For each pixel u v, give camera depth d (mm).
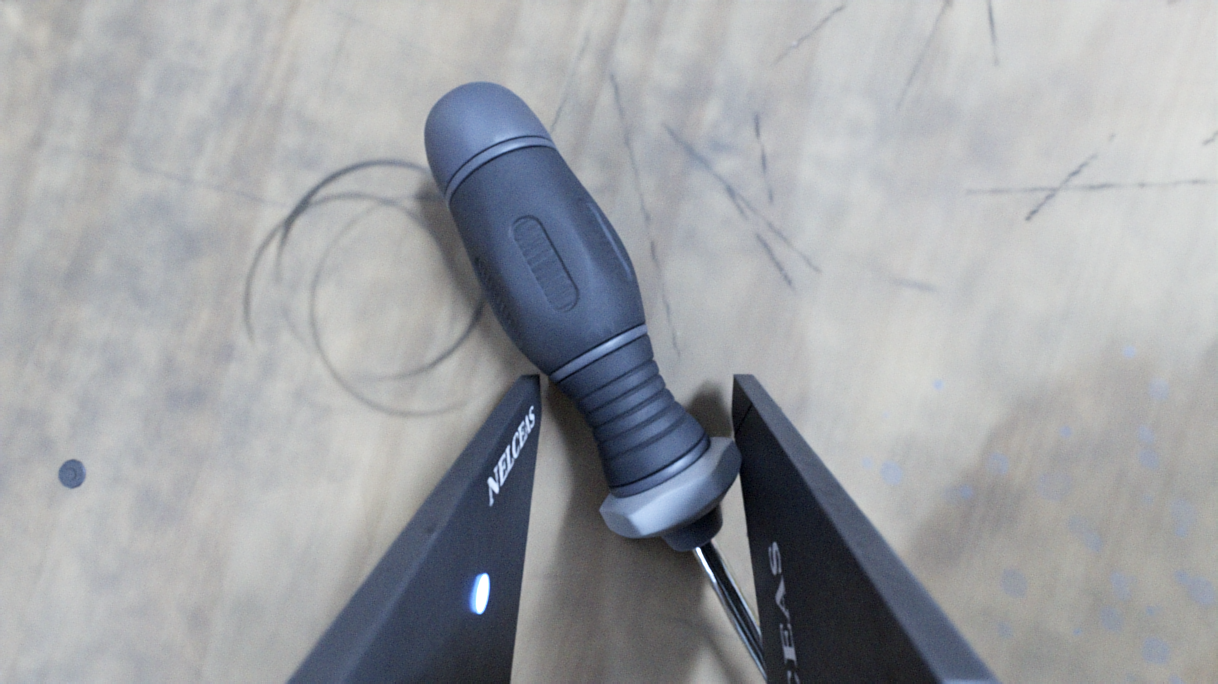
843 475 111
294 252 122
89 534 123
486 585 67
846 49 114
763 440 79
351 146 122
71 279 126
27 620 123
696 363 114
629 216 116
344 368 120
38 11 129
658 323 115
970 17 112
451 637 55
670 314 115
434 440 118
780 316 113
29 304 126
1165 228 108
